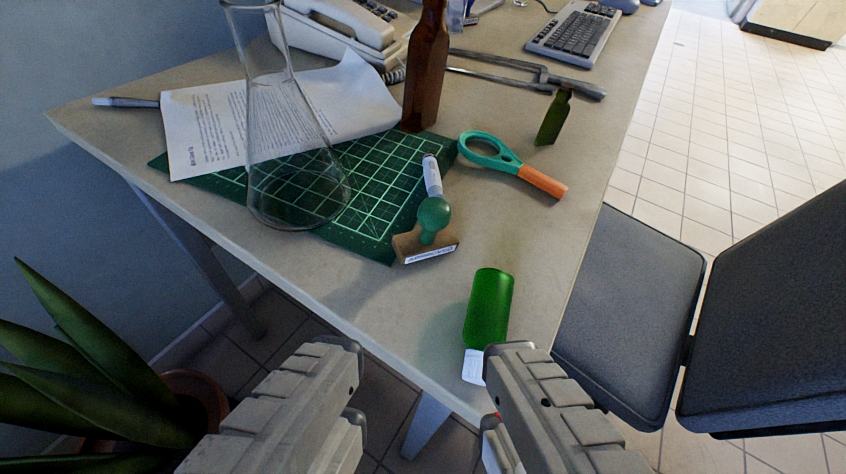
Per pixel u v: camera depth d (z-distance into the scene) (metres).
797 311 0.413
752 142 1.989
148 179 0.344
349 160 0.389
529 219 0.357
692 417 0.457
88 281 0.599
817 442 0.921
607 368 0.539
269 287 1.072
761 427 0.389
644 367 0.546
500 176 0.400
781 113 2.292
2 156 0.436
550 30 0.717
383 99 0.485
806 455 0.897
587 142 0.468
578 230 0.353
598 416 0.081
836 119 2.309
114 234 0.600
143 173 0.349
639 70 0.658
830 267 0.419
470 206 0.362
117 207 0.583
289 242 0.308
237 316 0.844
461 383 0.241
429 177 0.344
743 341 0.454
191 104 0.421
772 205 1.604
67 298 0.410
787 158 1.905
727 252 0.663
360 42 0.525
